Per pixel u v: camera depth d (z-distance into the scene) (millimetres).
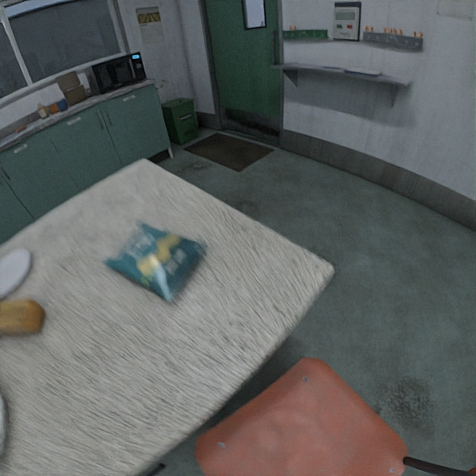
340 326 908
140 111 1903
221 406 743
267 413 407
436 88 903
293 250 403
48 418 216
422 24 743
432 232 1173
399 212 1363
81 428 211
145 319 339
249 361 273
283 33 1419
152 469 562
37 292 399
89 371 276
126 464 179
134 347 305
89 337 320
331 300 1015
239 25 1736
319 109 1678
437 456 376
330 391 412
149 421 223
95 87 1684
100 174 1923
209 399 241
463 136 907
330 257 1205
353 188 1634
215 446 363
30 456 168
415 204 1392
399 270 1043
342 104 1496
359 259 1156
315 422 369
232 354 284
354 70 1101
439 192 1214
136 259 387
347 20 1032
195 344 301
